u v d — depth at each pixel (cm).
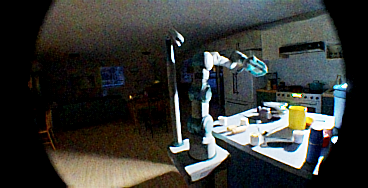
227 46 356.0
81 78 639.3
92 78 665.1
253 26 337.2
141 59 794.2
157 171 190.3
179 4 204.2
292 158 61.8
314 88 220.1
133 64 772.7
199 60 76.0
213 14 251.7
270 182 92.9
